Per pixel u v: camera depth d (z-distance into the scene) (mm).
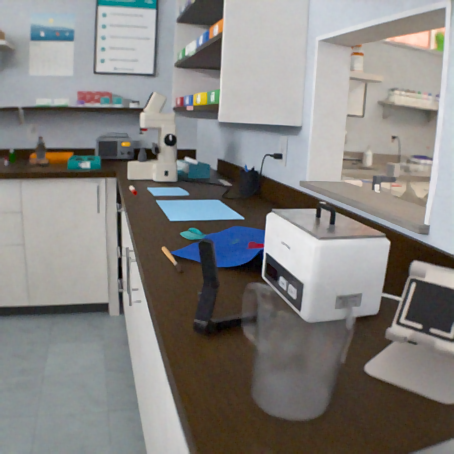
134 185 1863
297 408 457
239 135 2099
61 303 2417
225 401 466
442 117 805
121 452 1457
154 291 760
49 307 2481
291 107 1414
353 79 1555
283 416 443
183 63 2044
